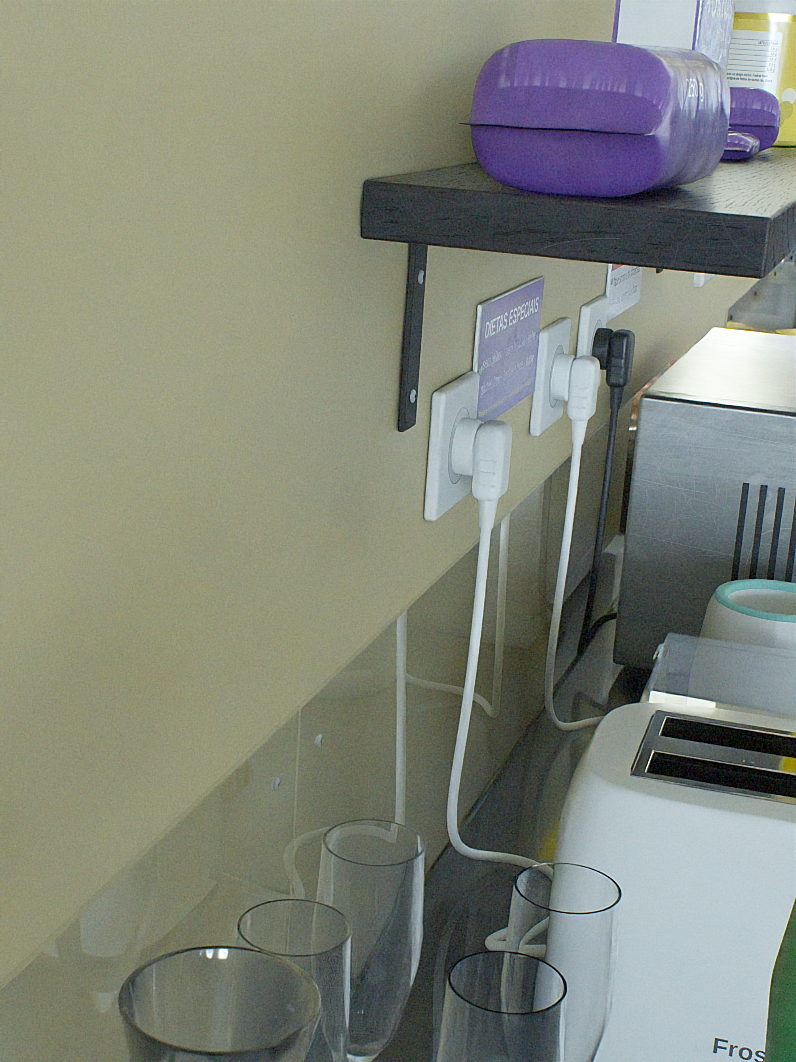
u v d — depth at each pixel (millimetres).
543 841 1295
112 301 633
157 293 668
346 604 957
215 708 790
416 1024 1043
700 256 829
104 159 611
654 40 1009
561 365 1343
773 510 1535
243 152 728
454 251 1062
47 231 580
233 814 833
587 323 1458
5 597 589
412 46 925
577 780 946
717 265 827
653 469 1560
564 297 1393
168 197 665
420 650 1123
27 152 560
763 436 1521
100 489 646
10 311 564
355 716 1005
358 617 982
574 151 840
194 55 669
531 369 1296
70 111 583
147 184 646
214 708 789
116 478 657
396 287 960
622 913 924
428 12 943
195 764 777
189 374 708
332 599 932
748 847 895
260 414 791
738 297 2596
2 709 598
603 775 933
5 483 577
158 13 634
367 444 951
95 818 684
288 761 901
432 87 970
